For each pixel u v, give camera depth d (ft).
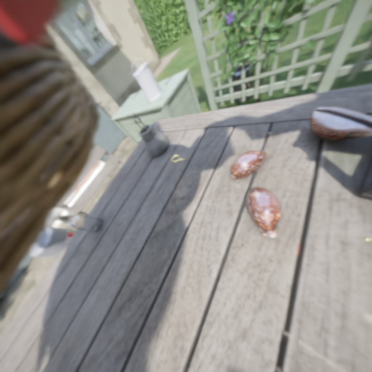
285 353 0.388
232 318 0.472
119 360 0.579
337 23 4.322
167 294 0.616
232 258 0.562
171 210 0.858
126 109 5.422
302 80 3.146
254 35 2.808
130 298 0.696
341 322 0.365
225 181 0.767
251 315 0.453
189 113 4.823
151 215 0.920
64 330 0.800
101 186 6.884
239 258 0.550
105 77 11.592
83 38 16.669
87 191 2.324
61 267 1.132
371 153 0.513
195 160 0.985
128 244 0.890
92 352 0.652
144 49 13.742
